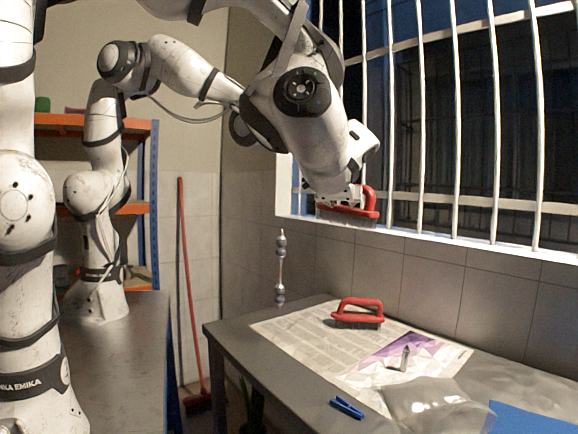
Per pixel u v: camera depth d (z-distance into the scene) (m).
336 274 1.095
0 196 0.201
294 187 1.421
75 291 0.701
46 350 0.297
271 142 0.396
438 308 0.771
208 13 1.640
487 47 2.024
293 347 0.722
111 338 0.641
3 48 0.223
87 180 0.639
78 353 0.552
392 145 0.981
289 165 1.416
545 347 0.530
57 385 0.304
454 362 0.619
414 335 0.773
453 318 0.733
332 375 0.602
